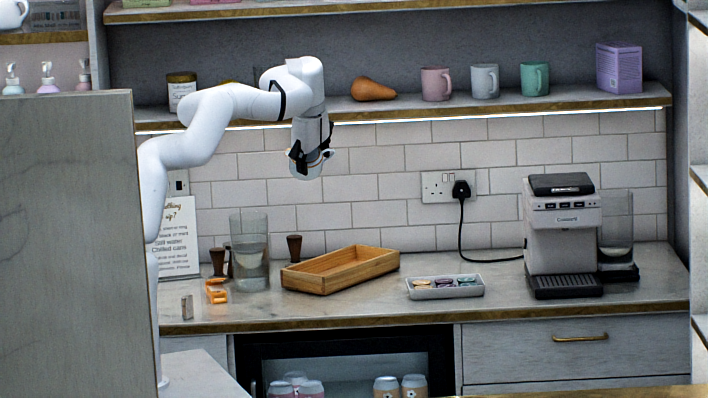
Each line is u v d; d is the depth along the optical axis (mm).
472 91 5426
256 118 4830
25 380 4122
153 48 5529
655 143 5596
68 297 4061
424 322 5084
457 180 5596
